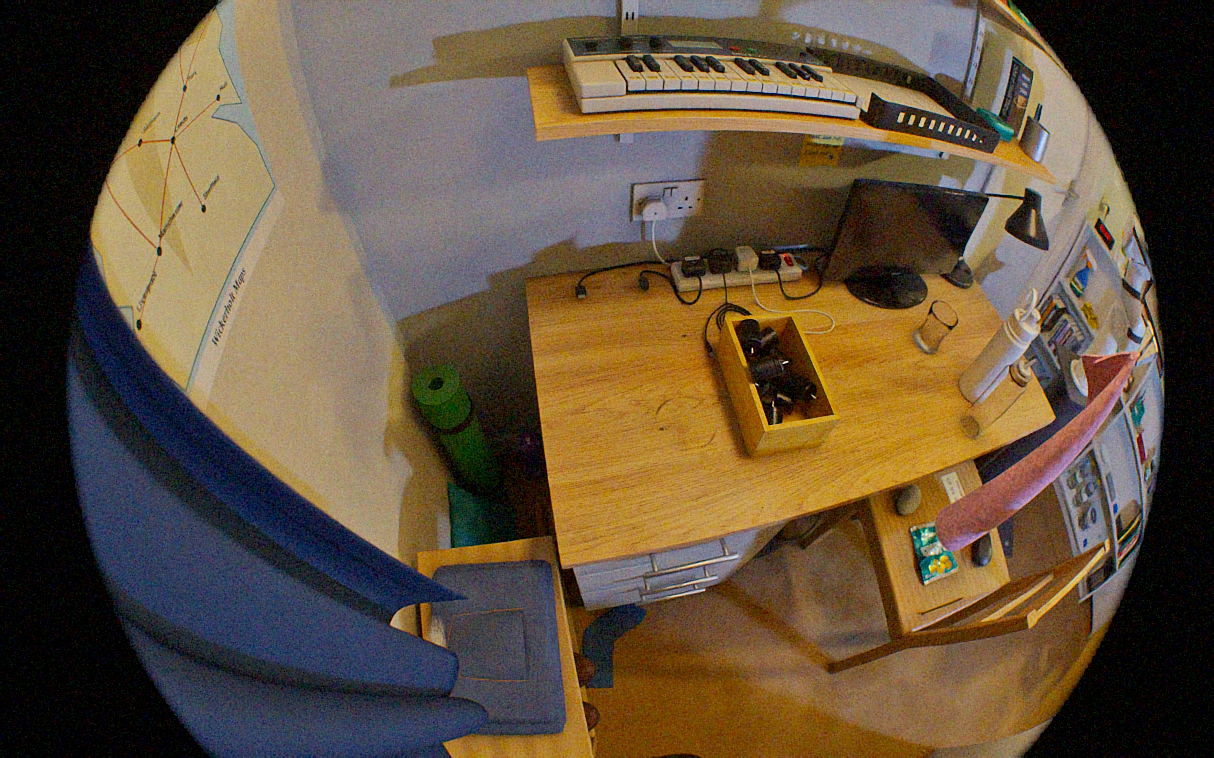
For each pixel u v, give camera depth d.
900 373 0.882
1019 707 0.926
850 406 0.836
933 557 0.930
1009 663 1.071
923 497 1.028
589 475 0.759
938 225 0.869
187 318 0.314
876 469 0.763
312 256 0.616
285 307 0.528
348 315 0.750
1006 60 0.600
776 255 0.981
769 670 1.197
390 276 0.918
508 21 0.563
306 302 0.592
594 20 0.589
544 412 0.822
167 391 0.147
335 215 0.705
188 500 0.214
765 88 0.509
